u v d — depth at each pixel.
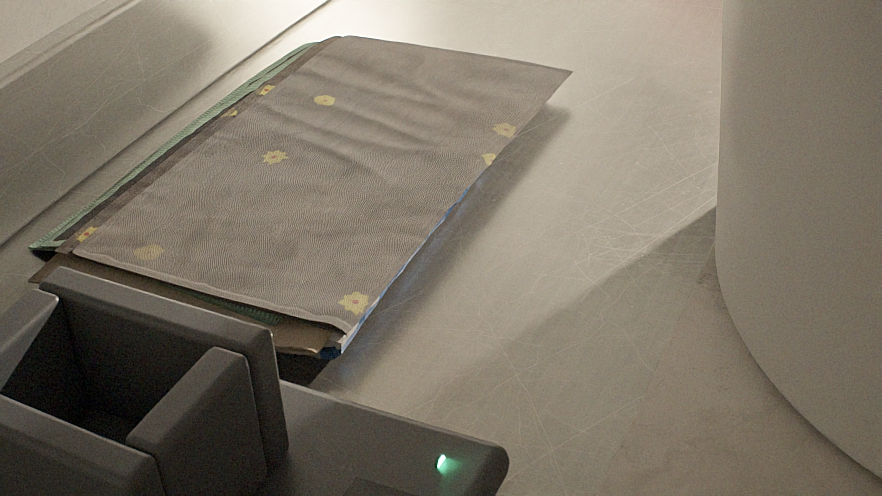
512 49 0.530
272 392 0.271
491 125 0.438
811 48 0.254
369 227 0.381
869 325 0.266
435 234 0.400
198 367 0.253
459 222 0.406
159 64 0.466
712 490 0.290
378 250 0.368
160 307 0.273
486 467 0.282
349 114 0.452
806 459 0.297
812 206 0.273
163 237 0.380
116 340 0.278
